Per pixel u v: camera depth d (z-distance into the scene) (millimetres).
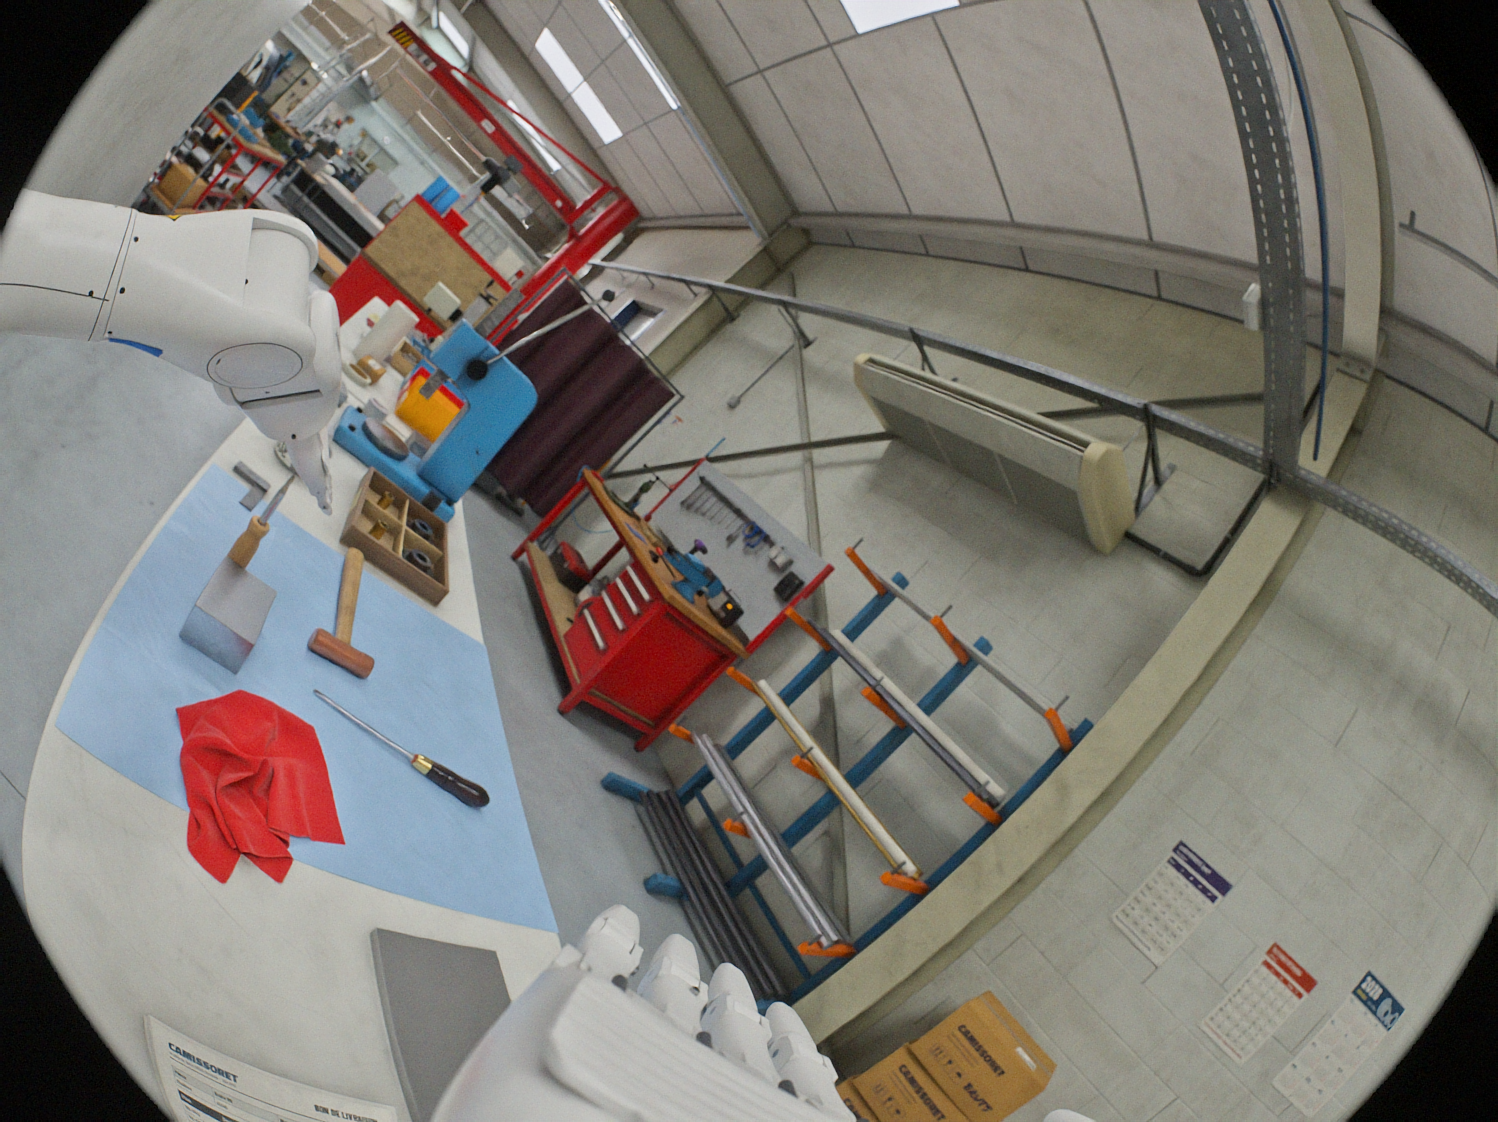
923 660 3089
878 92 4022
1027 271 4336
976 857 2029
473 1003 437
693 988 123
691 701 3522
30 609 762
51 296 144
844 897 2551
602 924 130
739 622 3692
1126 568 2696
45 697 703
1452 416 1796
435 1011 397
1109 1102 1458
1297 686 1927
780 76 4711
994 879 1945
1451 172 923
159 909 255
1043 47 2633
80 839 218
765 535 3997
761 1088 68
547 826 2207
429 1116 295
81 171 1127
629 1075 53
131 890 240
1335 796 1605
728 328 6680
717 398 5866
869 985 1945
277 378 323
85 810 242
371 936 422
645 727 3455
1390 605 1776
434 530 1285
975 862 2020
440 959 454
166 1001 195
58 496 1036
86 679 319
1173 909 1791
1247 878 1679
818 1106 84
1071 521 2829
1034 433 2618
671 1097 53
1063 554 2944
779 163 5979
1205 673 2204
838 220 5836
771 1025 146
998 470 3093
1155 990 1648
